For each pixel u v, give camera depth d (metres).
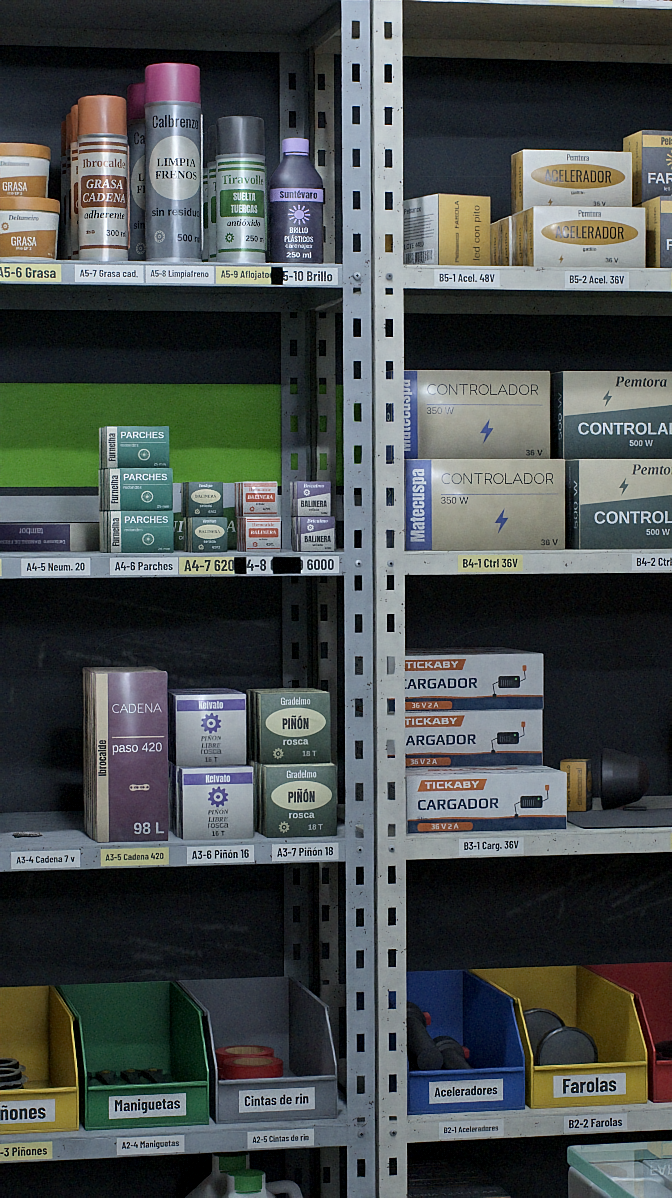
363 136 3.374
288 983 3.715
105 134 3.337
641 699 3.887
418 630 3.821
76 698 3.731
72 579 3.725
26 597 3.714
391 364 3.804
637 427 3.545
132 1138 3.353
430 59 3.803
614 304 3.856
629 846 3.468
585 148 3.850
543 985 3.785
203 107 3.744
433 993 3.755
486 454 3.507
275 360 3.772
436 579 3.824
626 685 3.882
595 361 3.861
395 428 3.392
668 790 3.898
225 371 3.759
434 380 3.492
